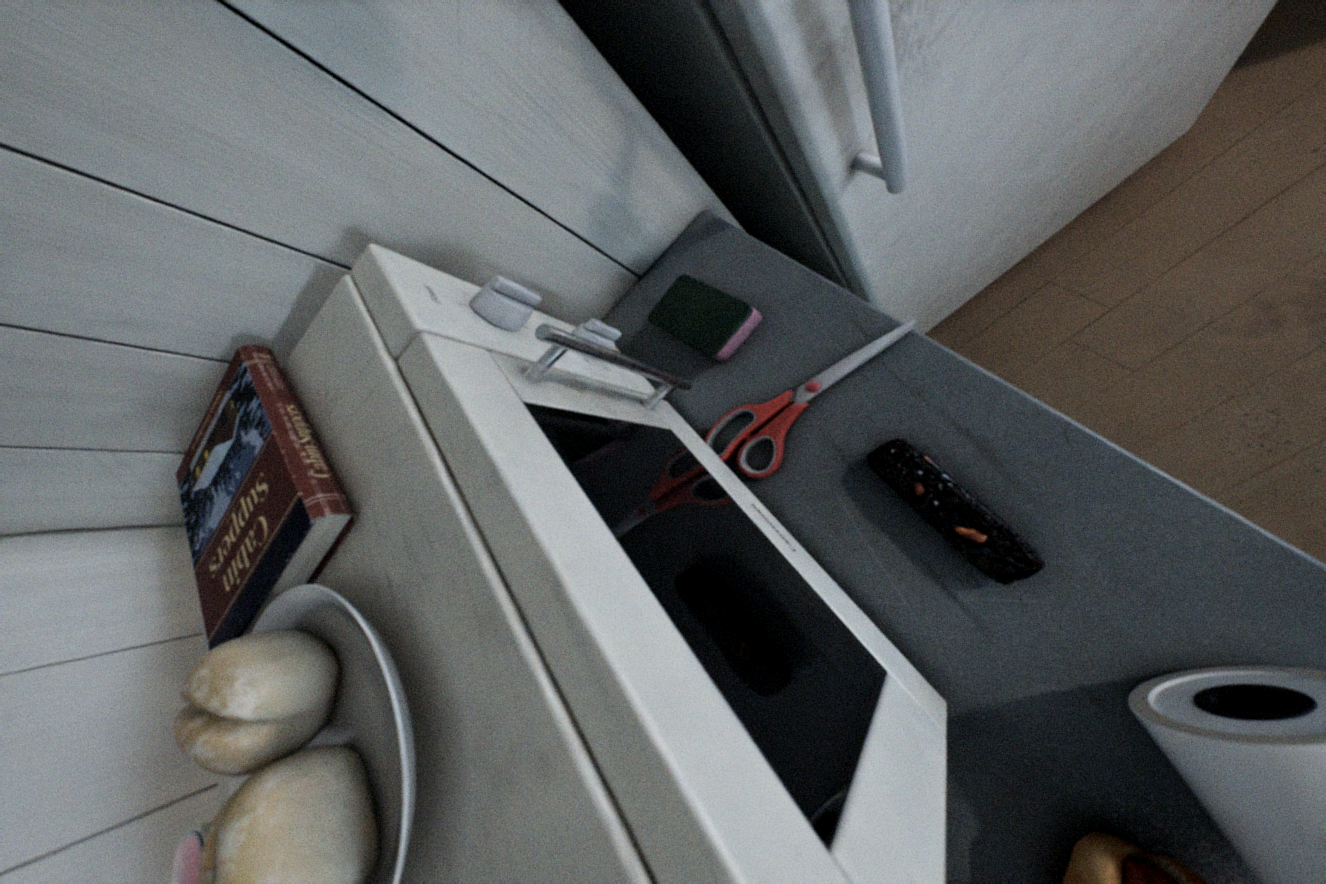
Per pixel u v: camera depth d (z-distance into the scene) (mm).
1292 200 858
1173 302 924
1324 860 173
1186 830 245
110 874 279
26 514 371
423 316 255
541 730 155
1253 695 220
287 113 261
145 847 295
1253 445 839
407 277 284
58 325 285
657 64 480
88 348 302
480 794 165
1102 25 505
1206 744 196
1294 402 821
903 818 176
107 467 374
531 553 172
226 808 169
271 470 260
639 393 420
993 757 291
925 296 906
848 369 369
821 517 369
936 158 546
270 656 201
